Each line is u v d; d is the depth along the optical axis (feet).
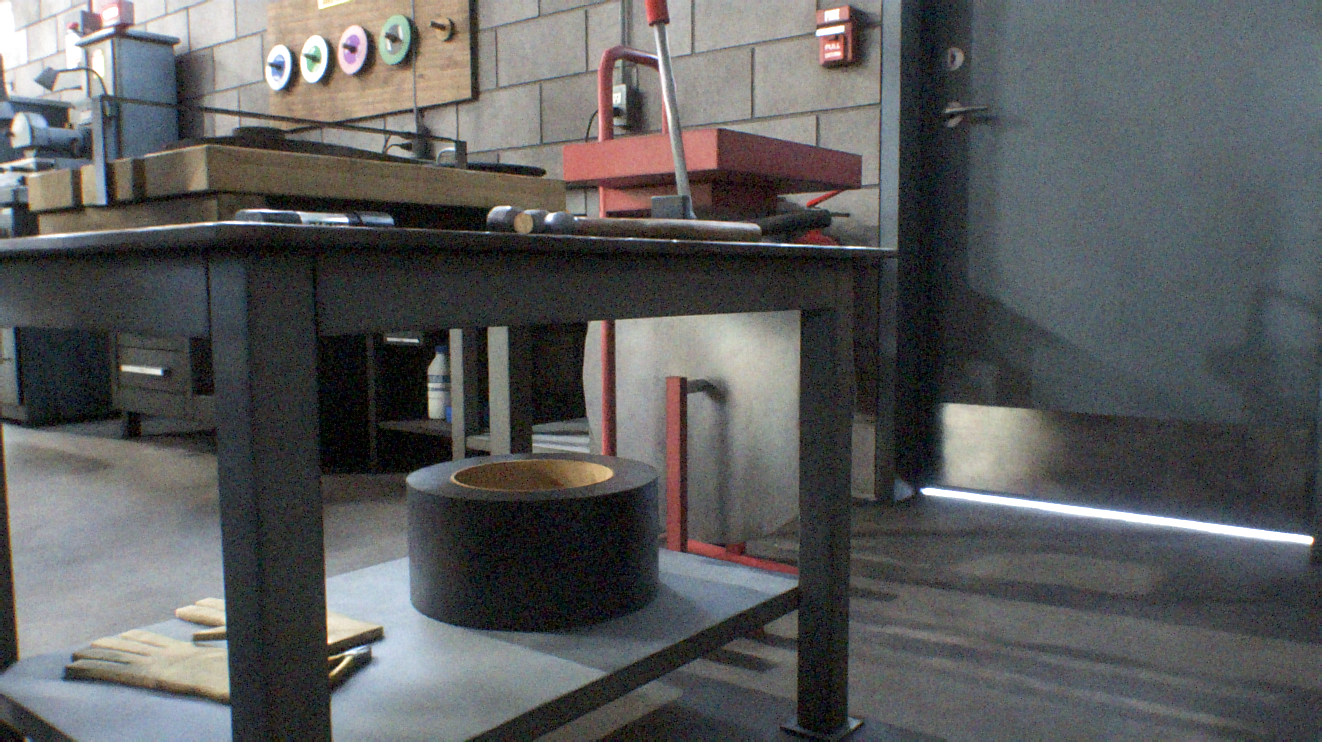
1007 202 8.426
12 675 3.376
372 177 3.077
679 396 5.597
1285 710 4.490
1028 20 8.201
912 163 8.619
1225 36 7.347
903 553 7.121
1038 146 8.234
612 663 3.465
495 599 3.780
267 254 2.143
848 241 8.781
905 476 8.852
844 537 4.258
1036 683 4.827
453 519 3.809
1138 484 7.962
